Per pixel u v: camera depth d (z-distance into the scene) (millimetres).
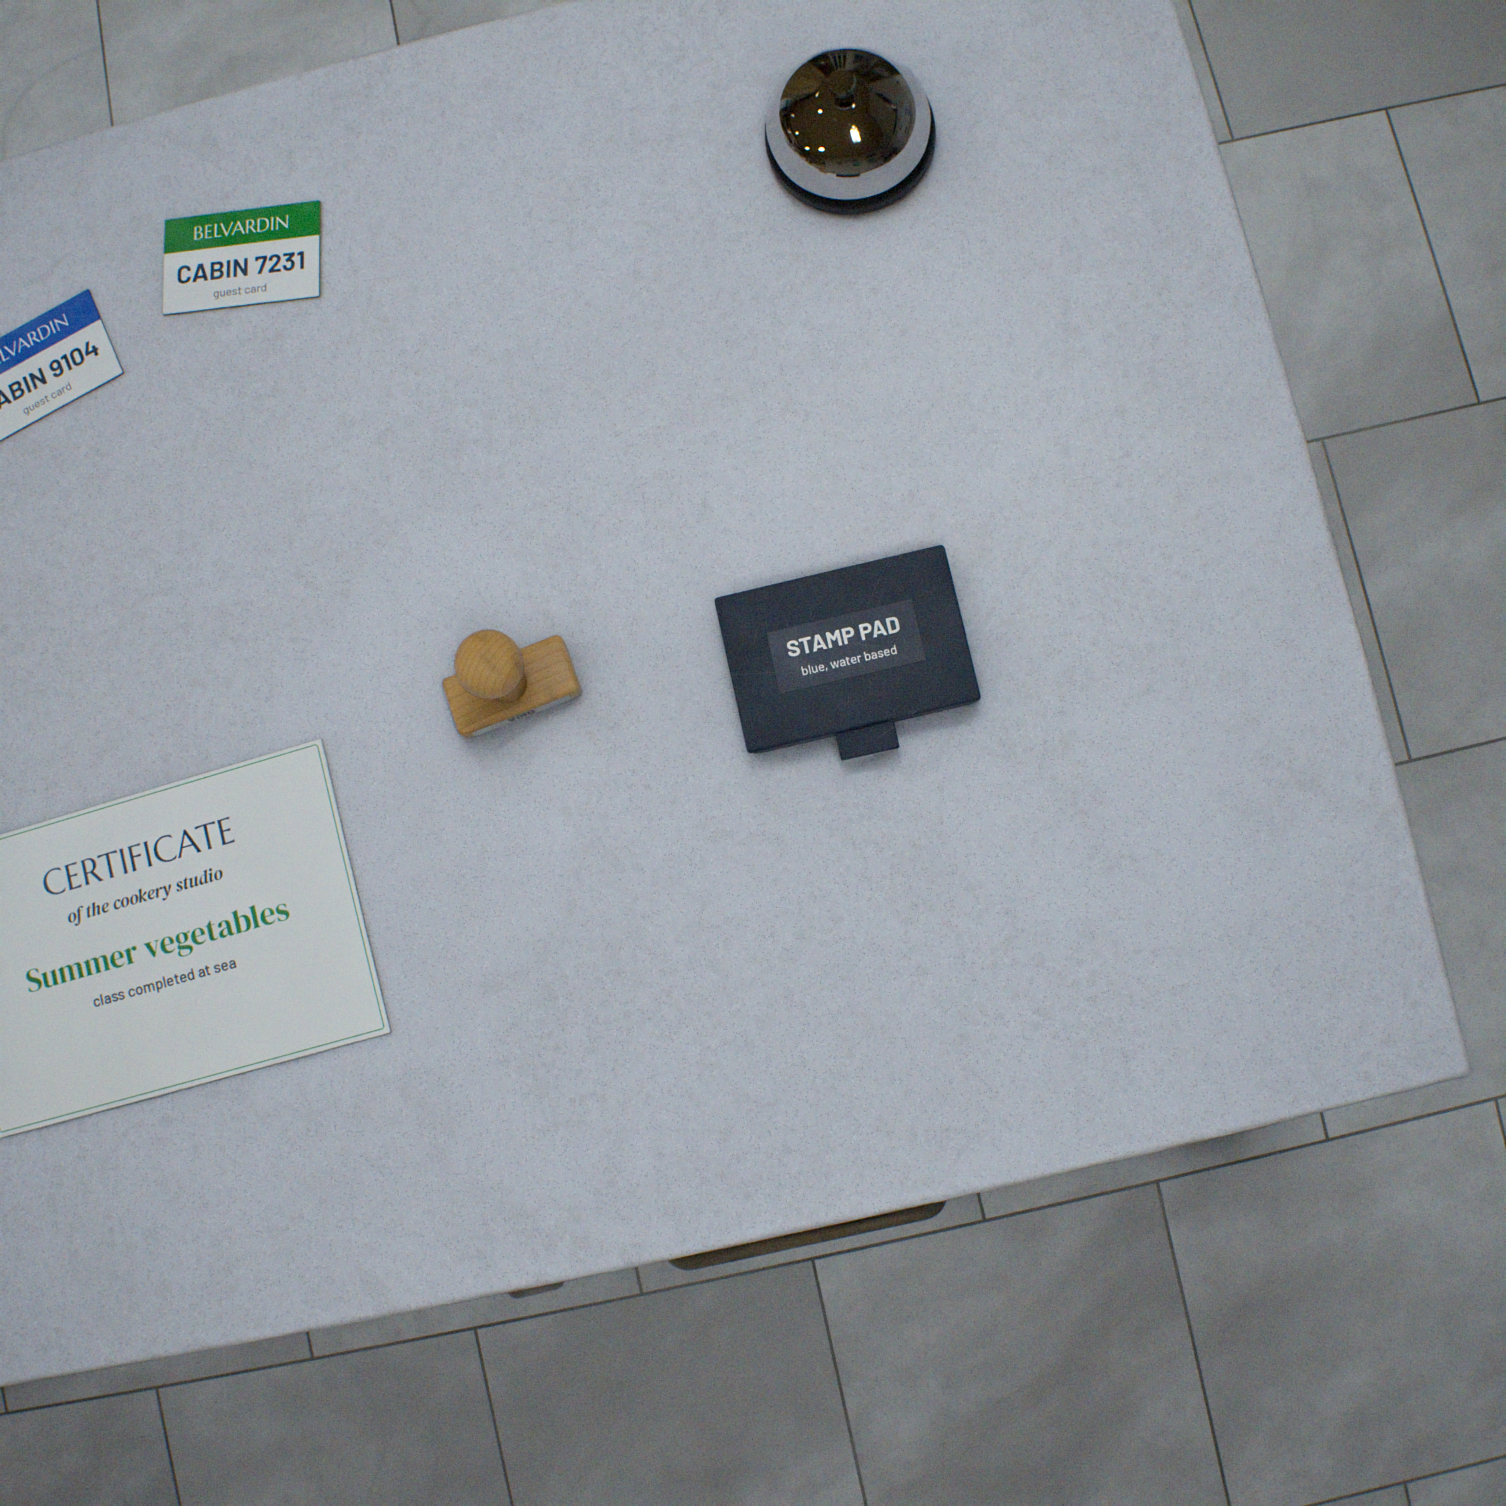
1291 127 2103
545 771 1116
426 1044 1099
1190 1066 1061
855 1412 1937
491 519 1142
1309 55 2114
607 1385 1962
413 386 1159
